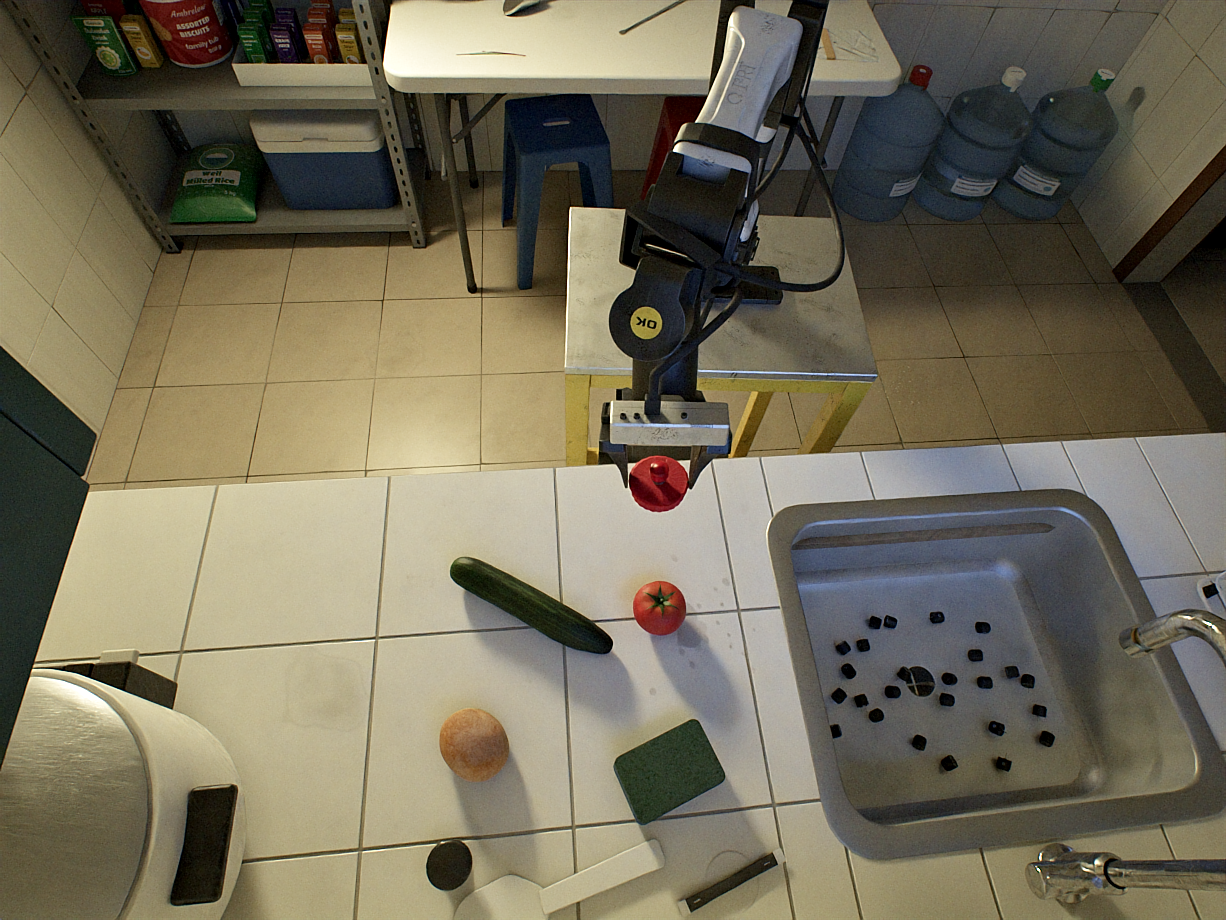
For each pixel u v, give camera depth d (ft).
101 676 1.976
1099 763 2.890
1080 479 3.023
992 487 2.969
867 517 2.846
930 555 3.257
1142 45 7.511
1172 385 7.243
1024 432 6.794
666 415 1.733
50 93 5.606
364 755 2.273
